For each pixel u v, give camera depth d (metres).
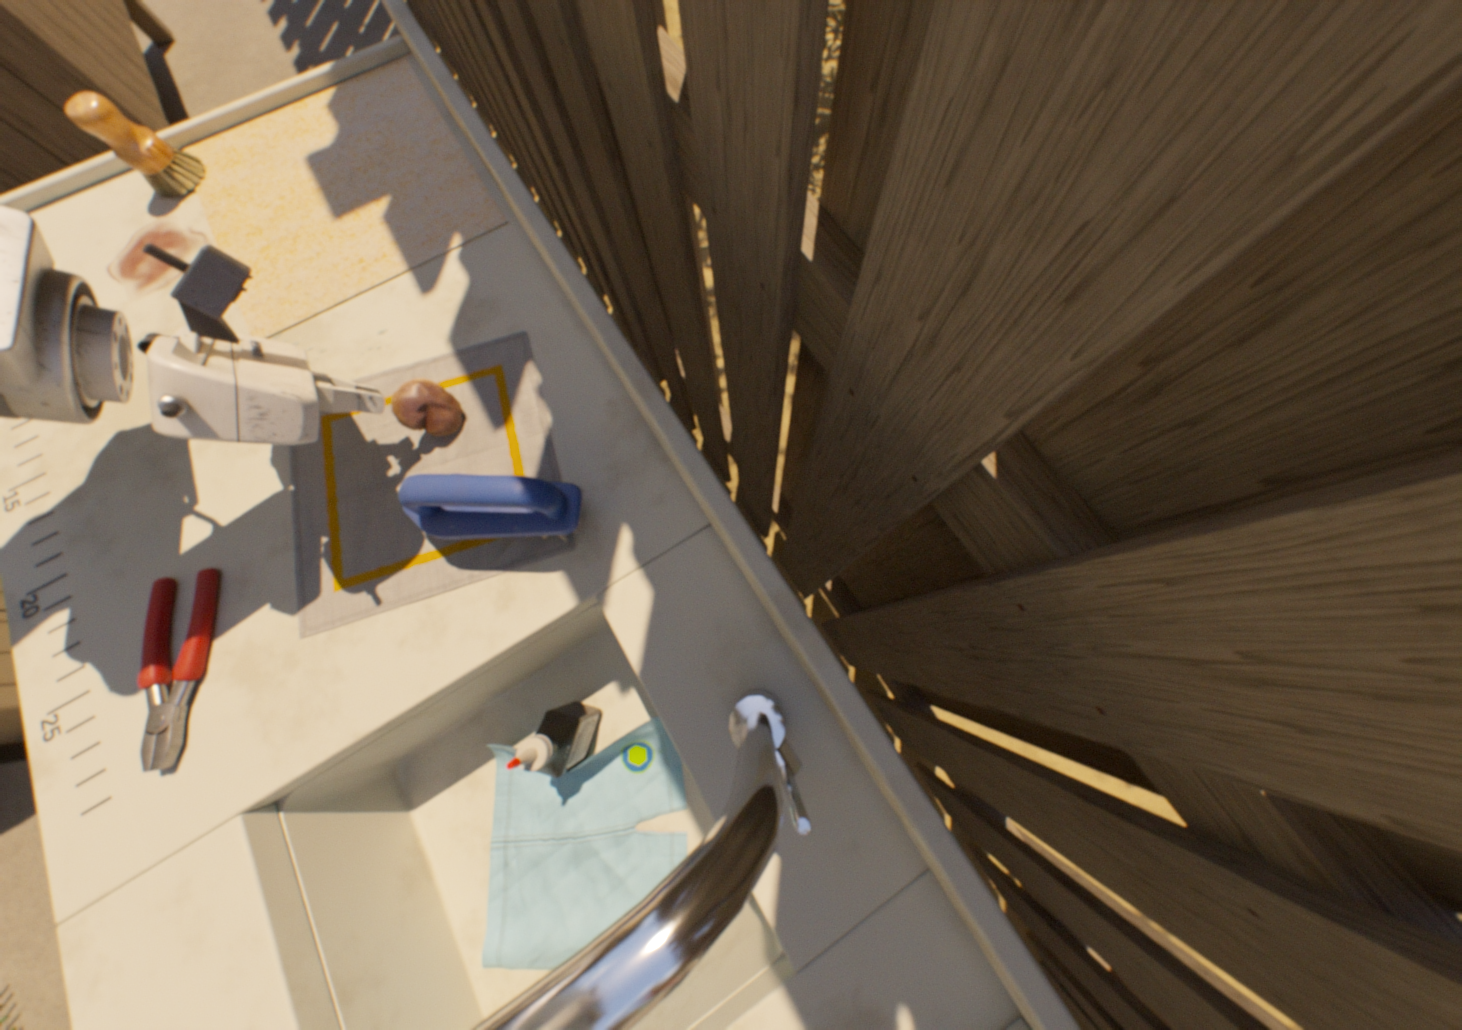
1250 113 0.108
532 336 0.476
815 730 0.366
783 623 0.303
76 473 0.443
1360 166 0.131
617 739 0.470
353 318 0.487
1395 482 0.124
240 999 0.325
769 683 0.376
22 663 0.394
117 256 0.518
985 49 0.149
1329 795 0.186
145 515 0.429
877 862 0.340
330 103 0.577
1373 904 0.224
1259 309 0.166
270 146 0.558
